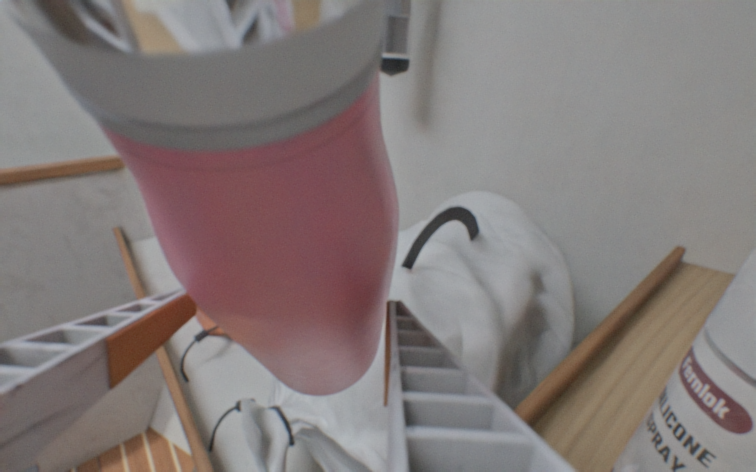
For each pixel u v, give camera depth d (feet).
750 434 0.481
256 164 0.182
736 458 0.502
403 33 1.610
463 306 1.171
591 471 0.828
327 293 0.291
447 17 1.706
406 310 0.363
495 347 1.165
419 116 1.965
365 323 0.404
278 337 0.331
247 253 0.238
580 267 1.908
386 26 1.559
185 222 0.224
